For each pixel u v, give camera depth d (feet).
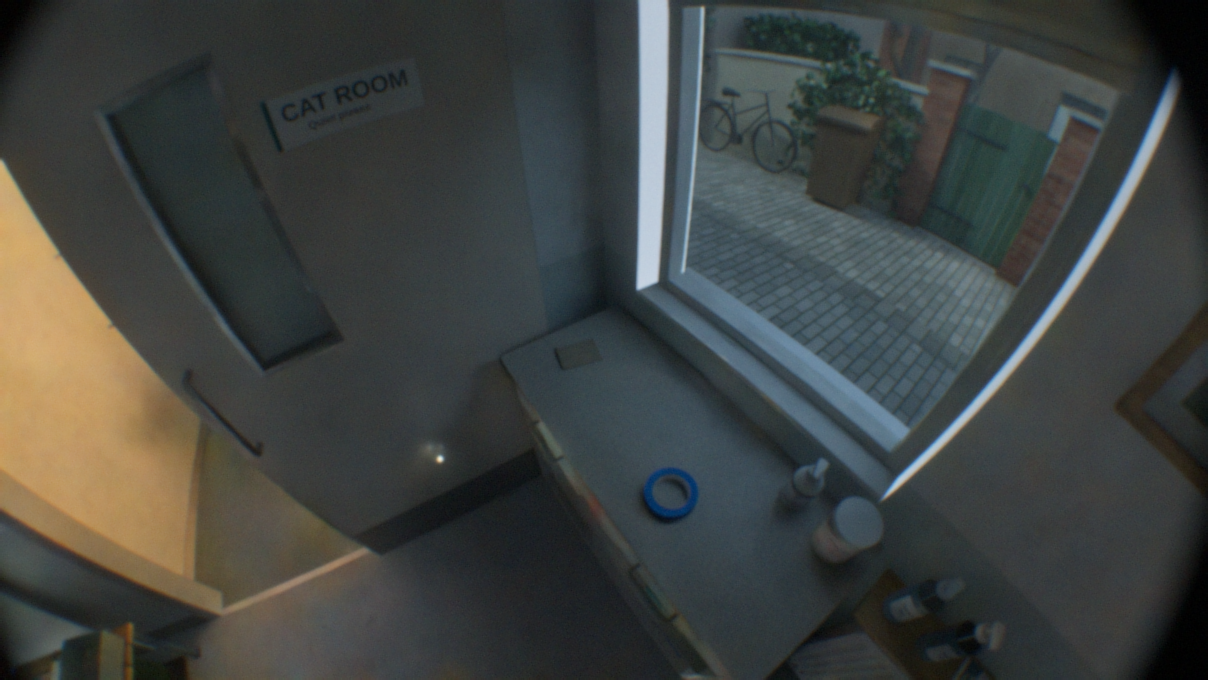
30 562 1.661
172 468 5.009
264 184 1.879
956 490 1.541
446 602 4.431
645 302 3.760
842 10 1.234
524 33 2.308
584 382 3.440
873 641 1.994
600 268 4.145
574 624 4.212
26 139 0.780
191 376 2.139
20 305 2.410
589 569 4.731
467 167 2.585
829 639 2.488
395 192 2.411
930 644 1.534
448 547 5.005
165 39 1.071
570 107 2.866
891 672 1.863
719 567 2.212
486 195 2.799
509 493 5.614
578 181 3.351
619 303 4.242
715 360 3.158
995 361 1.257
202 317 2.041
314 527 5.159
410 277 2.856
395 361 3.220
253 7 1.262
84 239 1.282
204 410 2.365
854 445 2.360
